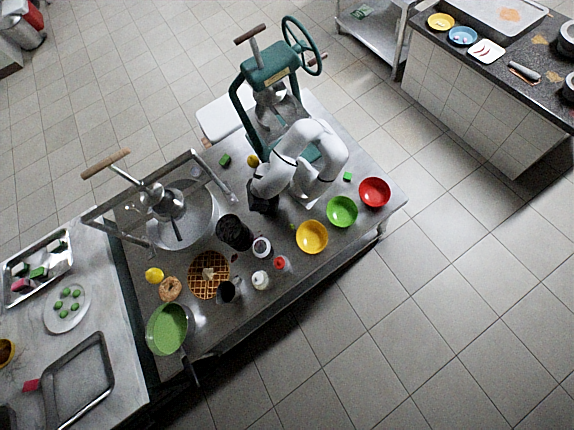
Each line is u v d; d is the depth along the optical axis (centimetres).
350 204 132.4
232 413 164.3
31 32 366.7
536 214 187.6
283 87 120.6
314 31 305.8
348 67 274.0
